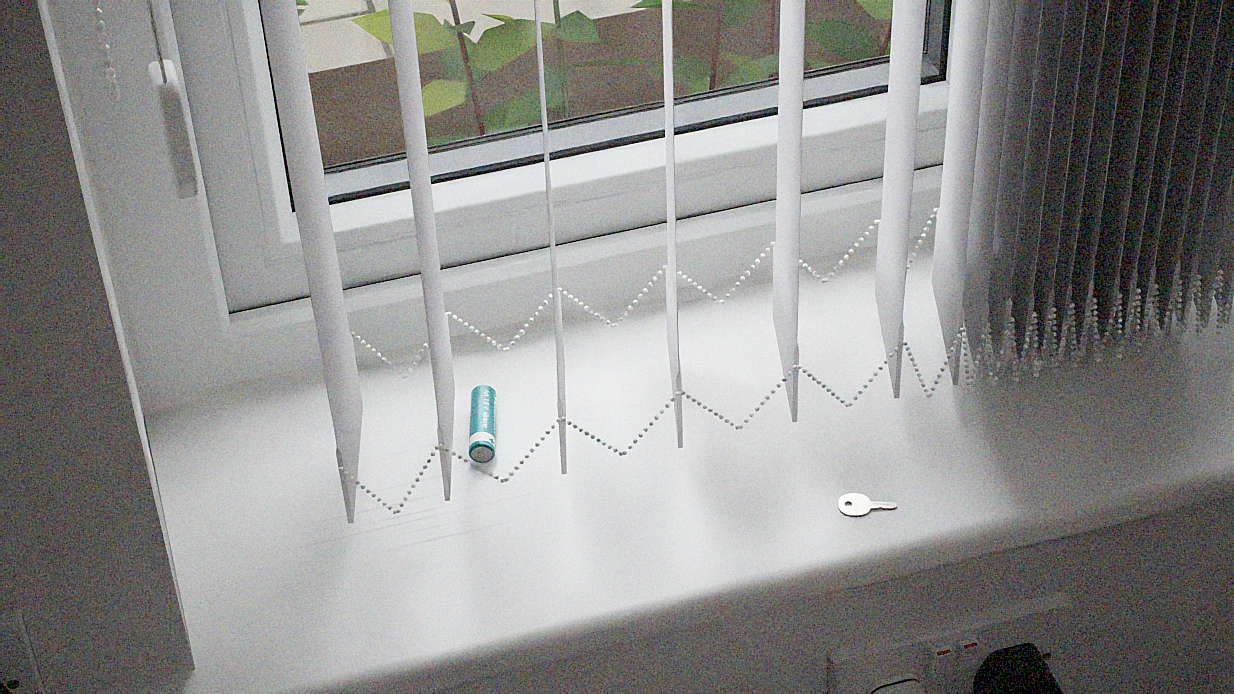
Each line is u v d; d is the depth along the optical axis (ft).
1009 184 4.031
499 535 4.005
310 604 3.899
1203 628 4.541
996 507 4.017
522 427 4.208
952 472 4.085
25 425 3.372
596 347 4.367
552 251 3.762
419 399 4.274
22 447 3.396
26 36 2.965
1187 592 4.450
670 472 4.108
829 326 4.390
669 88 3.776
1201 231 4.107
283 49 3.433
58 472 3.447
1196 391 4.222
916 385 4.258
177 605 3.695
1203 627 4.538
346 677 3.777
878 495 4.048
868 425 4.182
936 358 4.312
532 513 4.043
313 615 3.880
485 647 3.820
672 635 4.094
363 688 3.780
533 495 4.076
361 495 4.090
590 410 4.236
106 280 3.524
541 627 3.844
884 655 4.257
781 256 4.159
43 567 3.560
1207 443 4.119
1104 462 4.092
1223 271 4.265
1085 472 4.074
